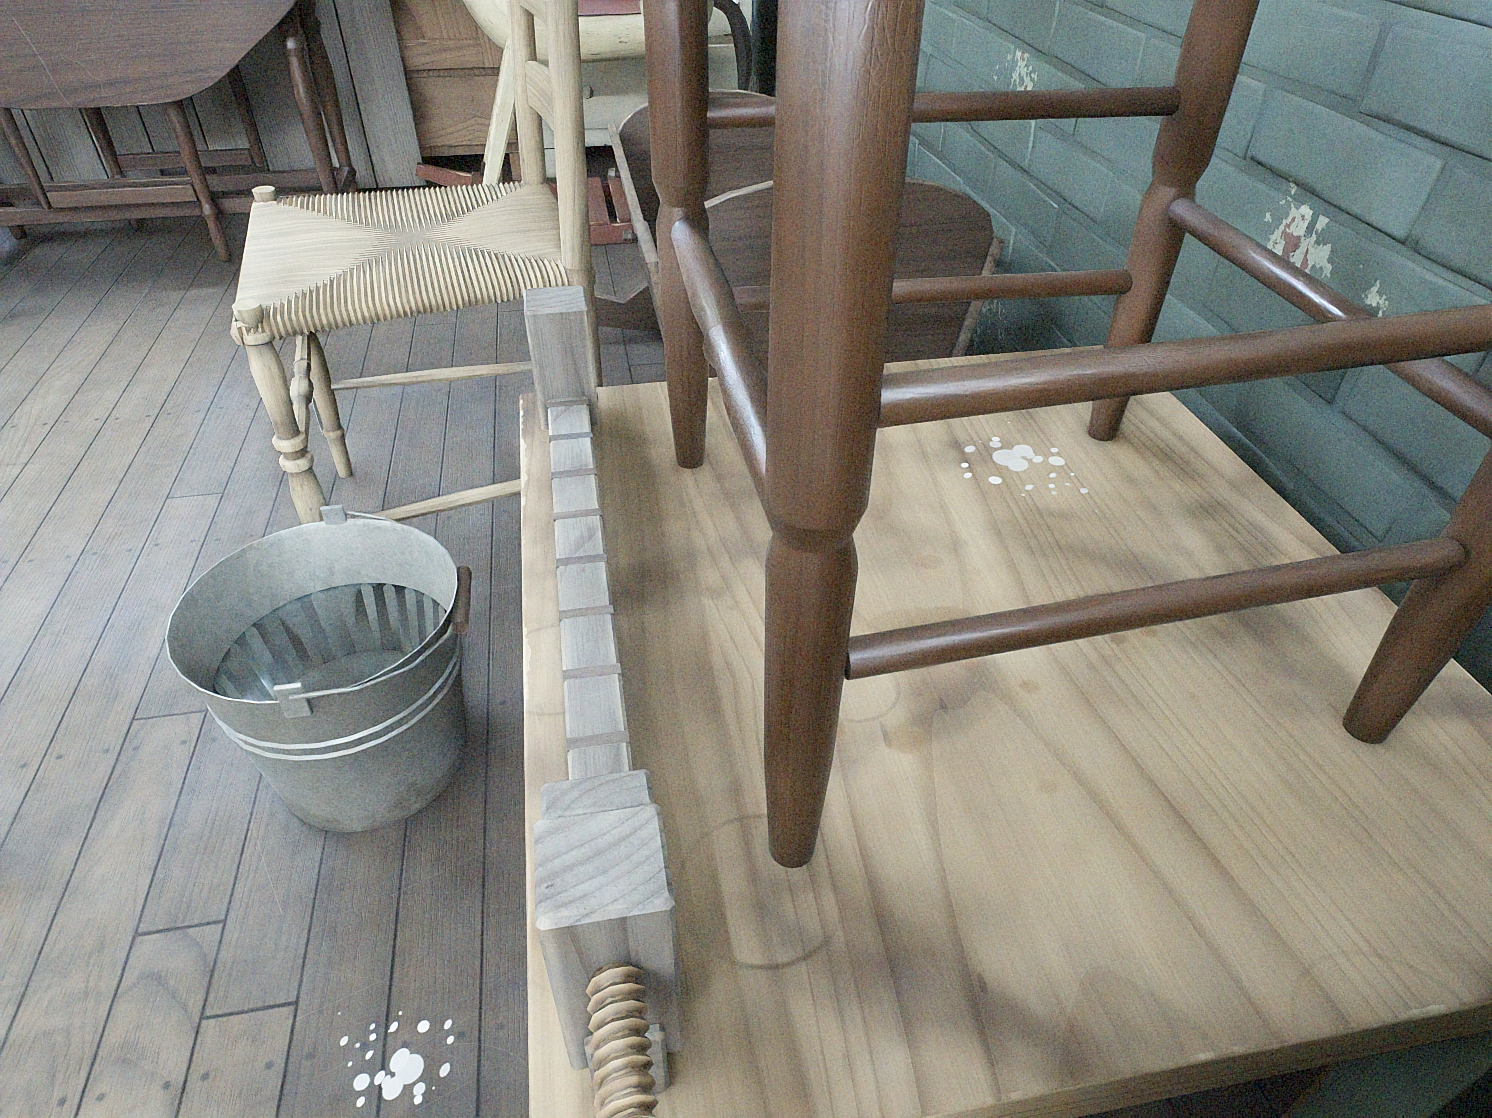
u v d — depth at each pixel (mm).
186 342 1927
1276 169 892
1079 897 488
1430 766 555
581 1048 384
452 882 994
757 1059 426
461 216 1249
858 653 414
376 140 2457
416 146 2483
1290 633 640
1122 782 544
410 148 2484
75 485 1540
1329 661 620
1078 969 459
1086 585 677
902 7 244
